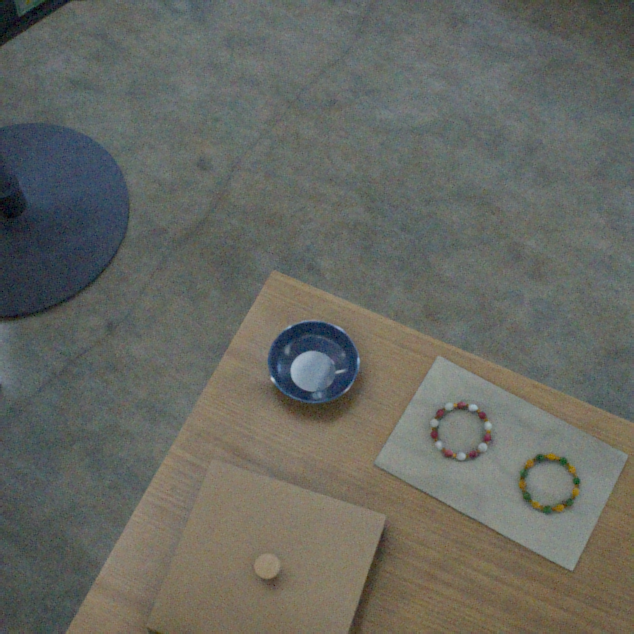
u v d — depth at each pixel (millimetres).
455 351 1219
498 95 2377
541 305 2121
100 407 2009
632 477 1146
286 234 2195
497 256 2174
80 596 1835
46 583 1845
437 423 1166
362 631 1067
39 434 1981
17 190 2106
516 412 1180
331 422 1177
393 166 2279
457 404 1178
